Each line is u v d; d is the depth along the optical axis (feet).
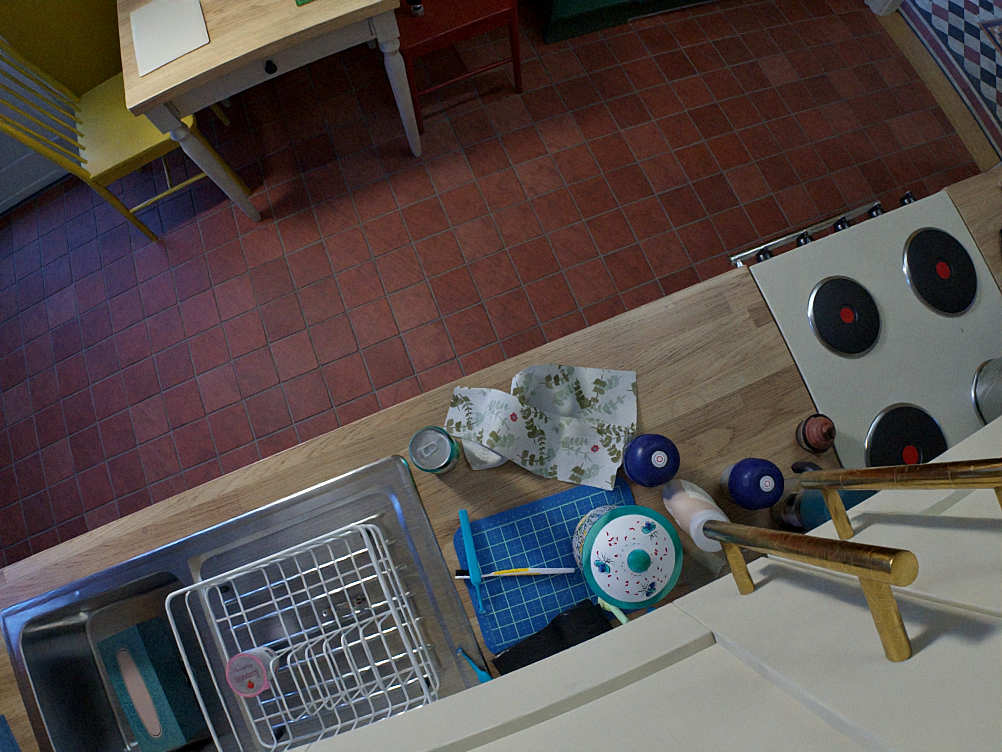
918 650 0.499
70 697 2.748
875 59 6.775
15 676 2.529
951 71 6.776
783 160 6.412
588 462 2.754
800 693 0.551
